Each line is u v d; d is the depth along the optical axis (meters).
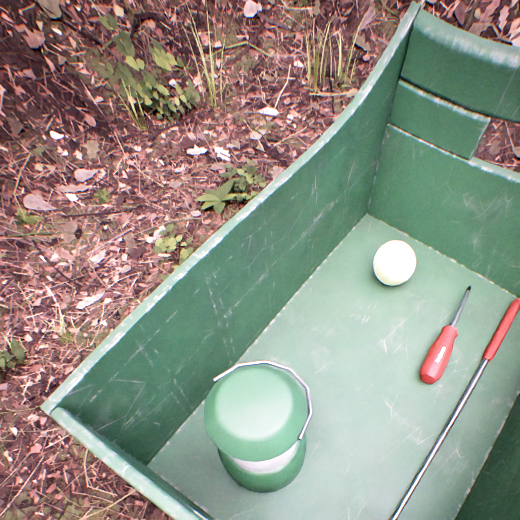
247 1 0.824
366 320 0.569
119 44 0.716
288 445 0.341
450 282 0.598
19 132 0.695
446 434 0.497
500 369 0.545
